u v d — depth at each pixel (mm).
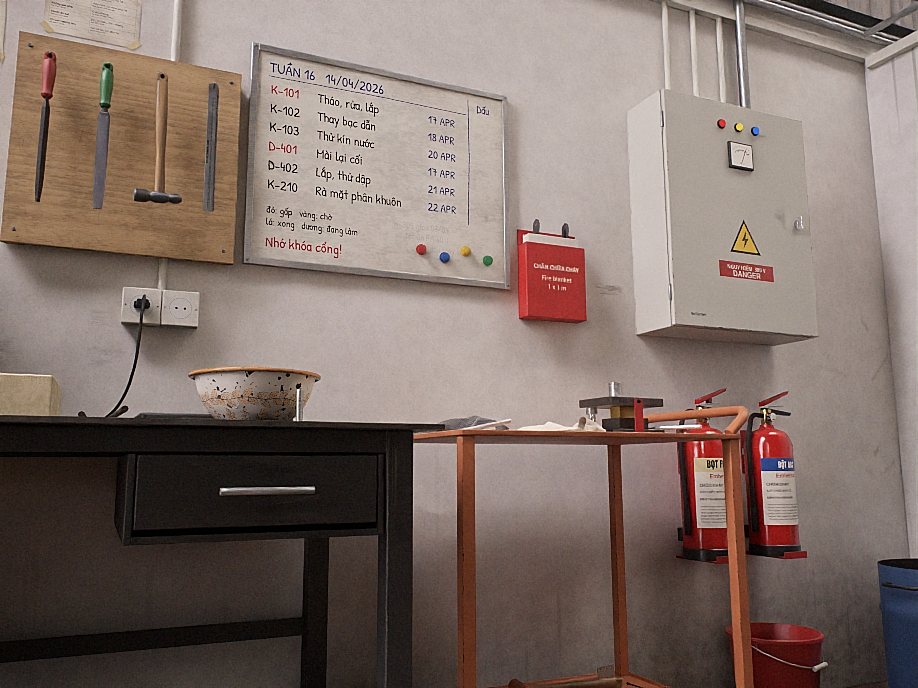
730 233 2455
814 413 2749
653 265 2418
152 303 1860
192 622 1828
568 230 2375
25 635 1688
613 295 2465
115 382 1835
